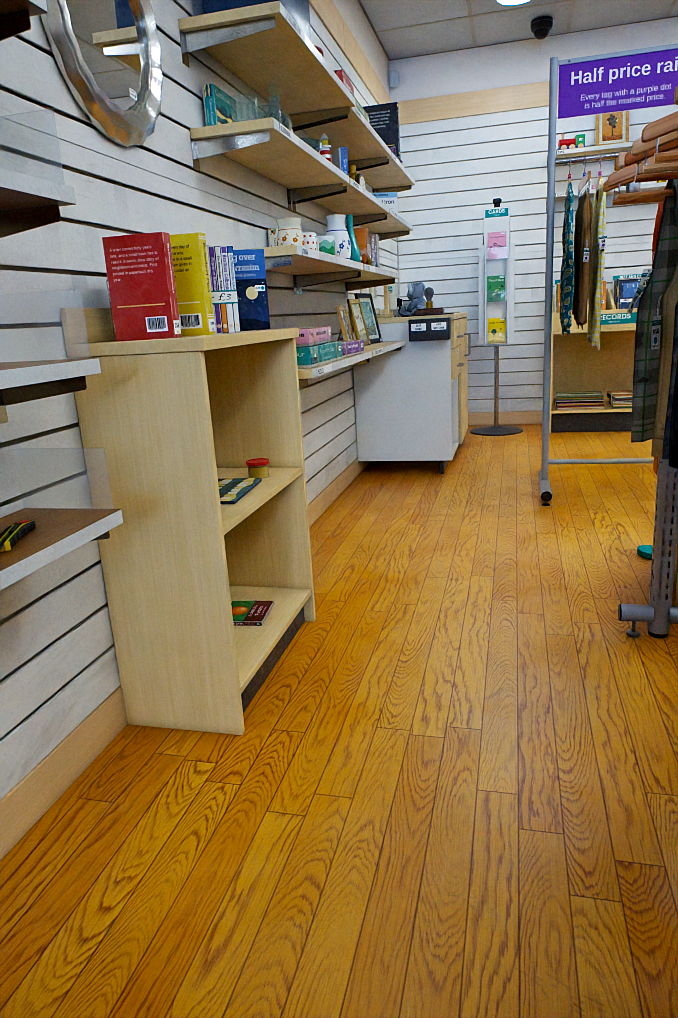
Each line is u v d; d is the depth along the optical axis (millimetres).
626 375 5049
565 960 965
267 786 1364
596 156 2889
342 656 1866
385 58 4787
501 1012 899
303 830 1240
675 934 994
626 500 3150
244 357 1914
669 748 1404
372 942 1011
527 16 4299
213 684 1517
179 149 1838
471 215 5024
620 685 1644
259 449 1978
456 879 1113
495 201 4654
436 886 1102
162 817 1295
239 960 995
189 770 1427
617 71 2798
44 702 1346
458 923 1033
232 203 2185
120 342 1343
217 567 1433
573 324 4643
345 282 3639
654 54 2753
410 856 1166
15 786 1251
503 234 4642
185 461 1384
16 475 1247
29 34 1269
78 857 1209
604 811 1242
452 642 1907
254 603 1951
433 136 4942
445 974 955
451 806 1278
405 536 2835
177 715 1564
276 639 1759
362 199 3066
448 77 4834
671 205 1279
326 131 2915
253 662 1635
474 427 5327
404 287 5274
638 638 1865
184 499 1408
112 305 1382
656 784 1302
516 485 3531
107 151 1515
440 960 976
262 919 1061
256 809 1301
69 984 975
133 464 1415
